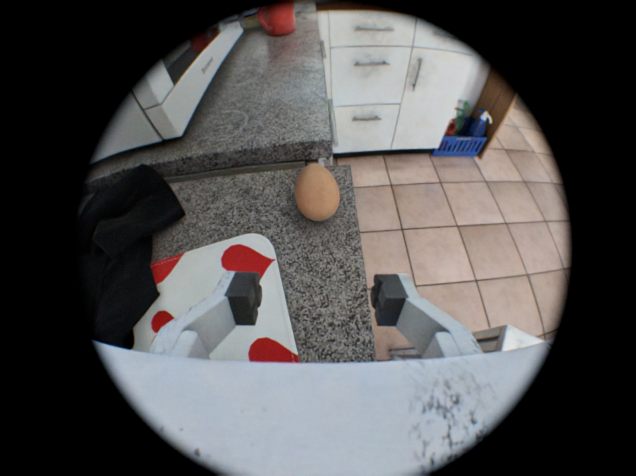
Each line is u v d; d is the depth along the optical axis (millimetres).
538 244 1140
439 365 52
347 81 1001
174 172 282
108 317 173
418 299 82
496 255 1131
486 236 1187
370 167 1470
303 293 194
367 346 172
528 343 262
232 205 245
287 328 177
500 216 1240
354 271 201
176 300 193
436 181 1384
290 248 215
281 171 263
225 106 309
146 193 264
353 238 216
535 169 1405
